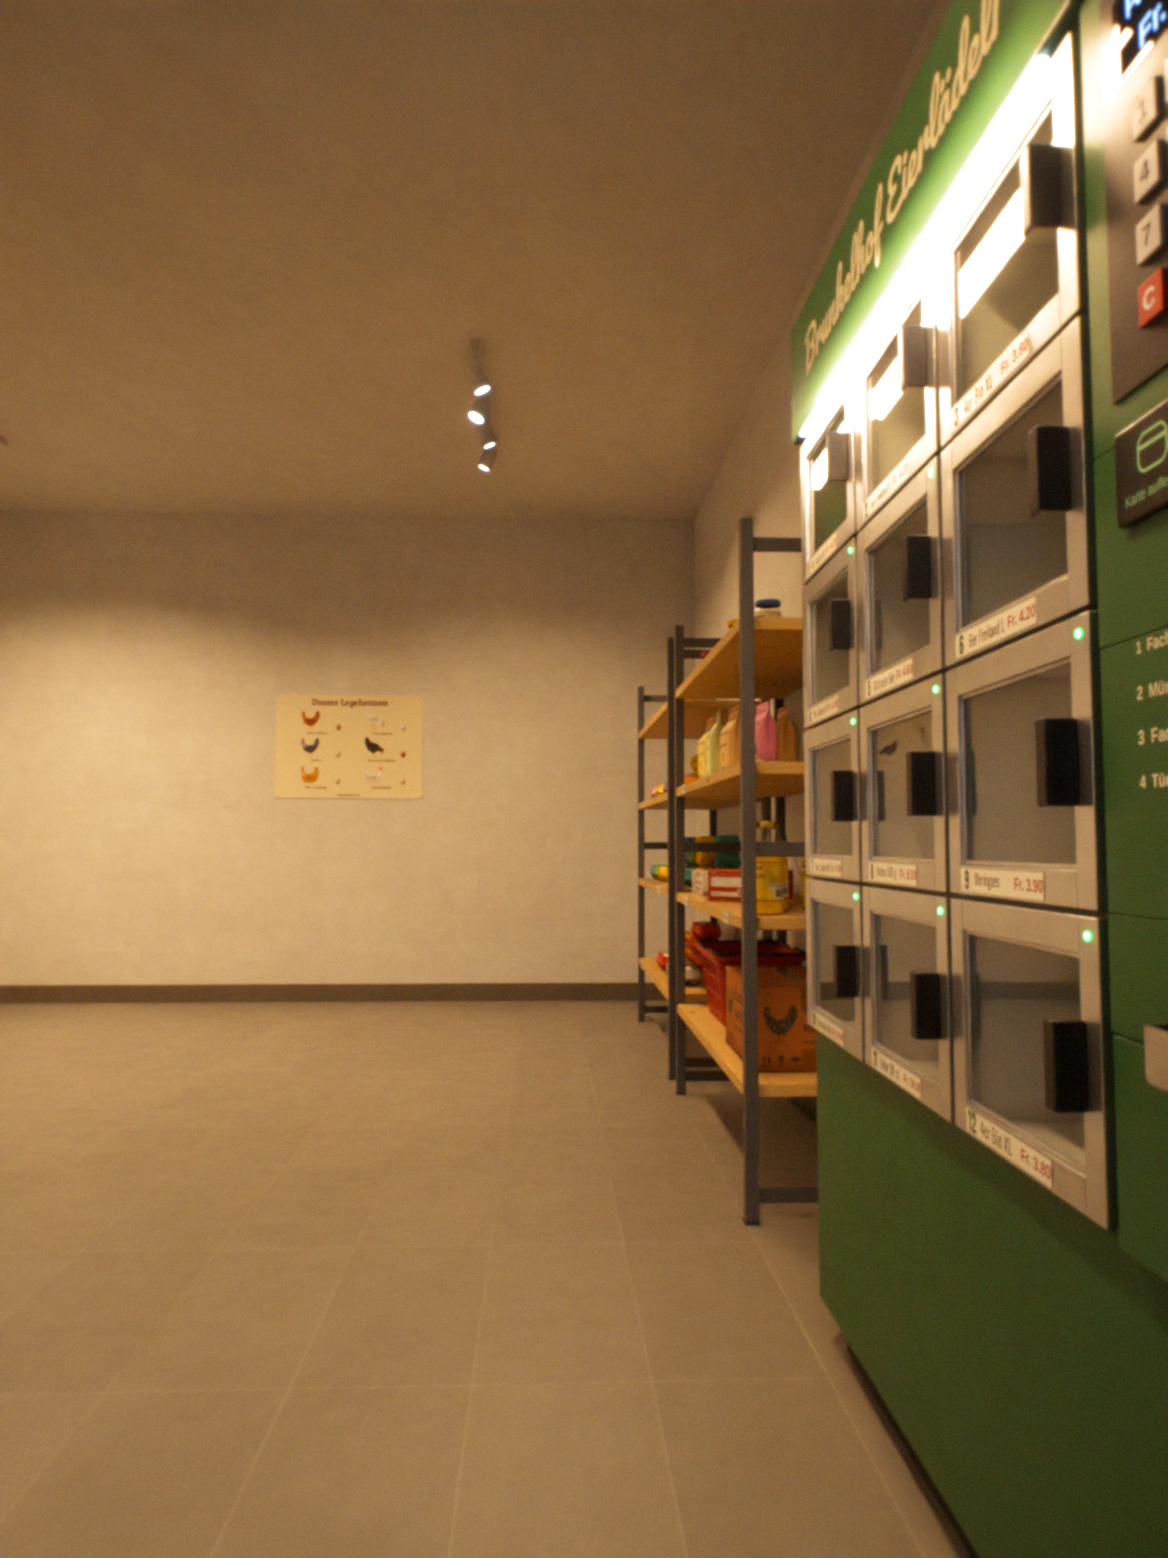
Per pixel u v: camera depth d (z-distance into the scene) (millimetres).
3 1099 3629
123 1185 2722
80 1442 1557
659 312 3724
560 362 4112
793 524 3687
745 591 2545
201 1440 1562
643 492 5637
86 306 3687
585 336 3901
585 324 3810
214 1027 5044
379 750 5963
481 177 2969
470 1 2348
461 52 2499
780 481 3893
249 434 4843
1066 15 950
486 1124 3315
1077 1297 973
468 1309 2002
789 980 2721
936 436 1275
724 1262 2228
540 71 2561
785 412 3816
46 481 5478
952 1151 1270
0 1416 1627
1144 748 833
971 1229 1213
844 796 1609
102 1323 1942
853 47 2482
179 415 4628
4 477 5418
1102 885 901
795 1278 2146
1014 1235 1103
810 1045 2630
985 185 1137
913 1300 1401
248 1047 4554
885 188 1438
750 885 2499
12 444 4968
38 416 4641
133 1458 1517
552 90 2625
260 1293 2072
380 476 5396
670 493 5653
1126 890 858
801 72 2563
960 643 1200
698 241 3284
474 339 3918
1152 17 821
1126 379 858
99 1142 3111
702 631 5794
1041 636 1004
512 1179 2775
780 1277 2151
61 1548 1323
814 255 3361
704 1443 1556
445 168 2930
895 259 1396
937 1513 1395
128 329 3852
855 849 1596
